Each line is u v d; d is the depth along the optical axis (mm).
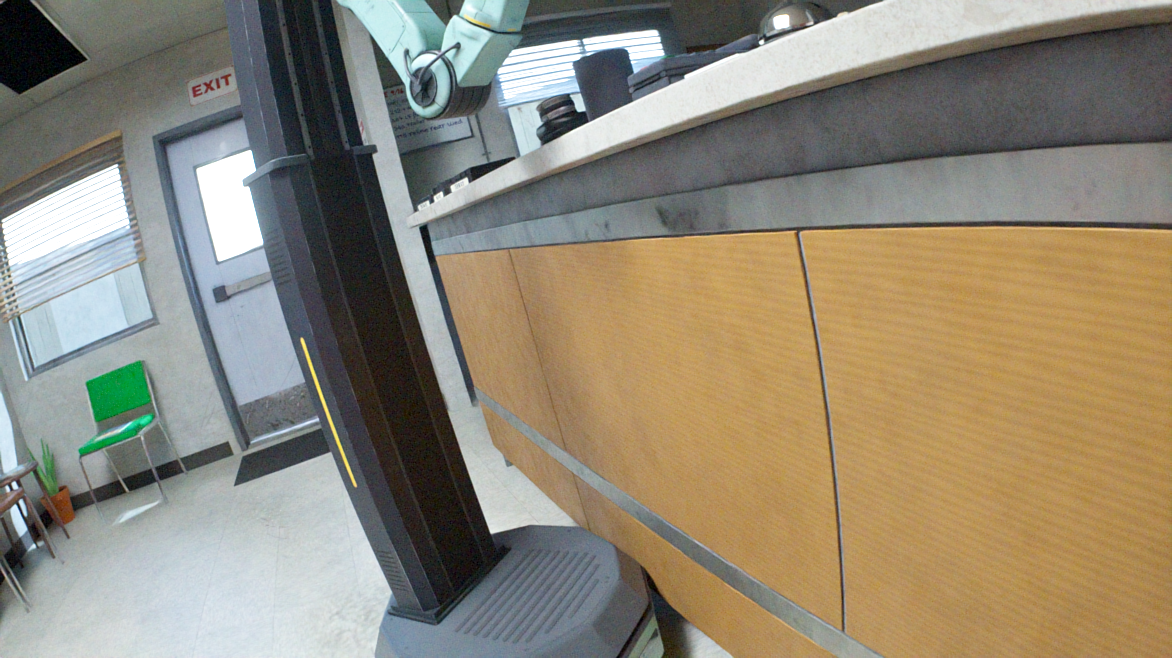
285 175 948
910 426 506
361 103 3079
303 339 1010
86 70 2804
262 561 2054
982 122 354
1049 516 370
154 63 3153
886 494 557
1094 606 325
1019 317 370
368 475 1048
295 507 2531
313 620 1610
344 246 1045
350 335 1036
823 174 516
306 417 3939
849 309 542
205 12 2967
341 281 1030
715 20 4701
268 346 3806
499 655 961
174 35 3054
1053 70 283
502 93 4070
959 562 476
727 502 867
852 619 654
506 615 1075
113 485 3275
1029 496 389
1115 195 267
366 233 1093
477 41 757
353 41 2963
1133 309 274
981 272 393
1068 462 348
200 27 3136
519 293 1460
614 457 1234
